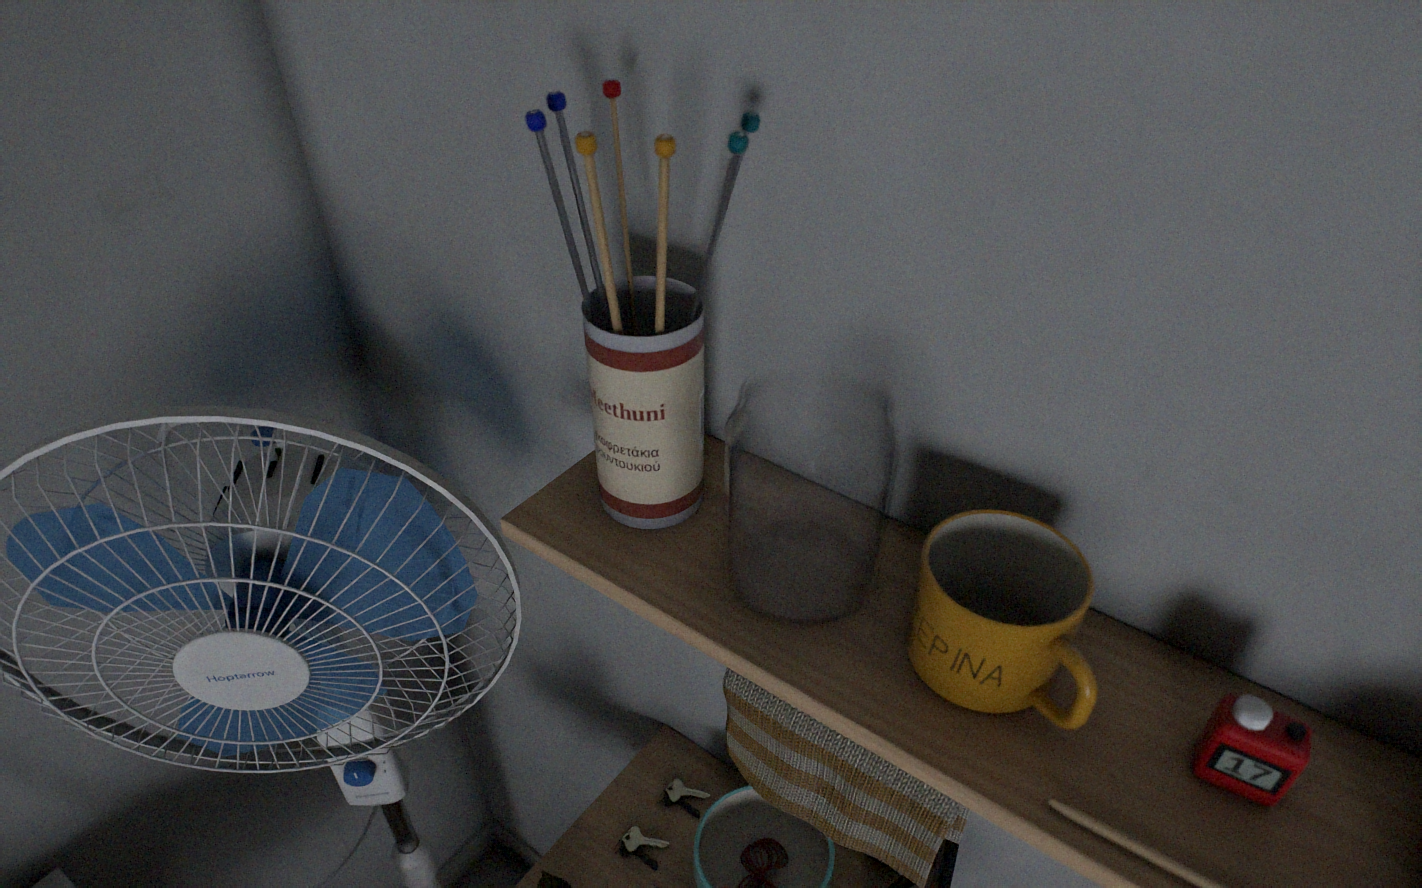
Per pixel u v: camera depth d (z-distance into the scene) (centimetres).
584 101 66.1
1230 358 48.2
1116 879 47.8
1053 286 52.0
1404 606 49.5
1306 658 54.6
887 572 64.7
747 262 64.8
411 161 82.2
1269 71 40.6
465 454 105.1
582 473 72.9
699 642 60.6
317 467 81.0
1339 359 45.0
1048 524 61.0
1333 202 41.8
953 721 55.1
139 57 77.2
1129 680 57.5
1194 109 43.2
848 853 97.7
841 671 57.9
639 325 65.6
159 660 101.8
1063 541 55.5
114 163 78.8
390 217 89.0
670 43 59.0
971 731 54.5
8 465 61.1
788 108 56.3
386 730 96.6
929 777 53.1
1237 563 54.1
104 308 82.7
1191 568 56.1
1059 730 54.6
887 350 61.5
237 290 92.4
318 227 97.0
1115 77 44.5
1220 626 57.0
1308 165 41.6
